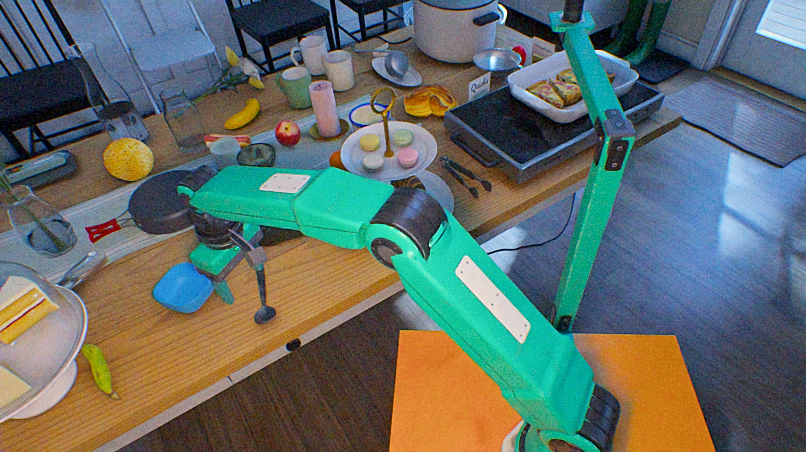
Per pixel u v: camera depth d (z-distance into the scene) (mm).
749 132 2429
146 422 923
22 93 2209
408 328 1786
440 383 904
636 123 1287
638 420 837
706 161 2311
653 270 1898
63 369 754
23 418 823
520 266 1950
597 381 889
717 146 2380
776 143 2360
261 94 1501
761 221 2035
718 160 2310
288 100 1426
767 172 2234
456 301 501
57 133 2428
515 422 847
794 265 1874
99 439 811
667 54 2957
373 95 893
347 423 1560
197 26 2544
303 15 2604
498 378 562
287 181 573
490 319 522
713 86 2721
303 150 1293
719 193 2161
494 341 518
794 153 2296
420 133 1036
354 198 525
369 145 1002
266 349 914
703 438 811
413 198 499
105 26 2537
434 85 1388
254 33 2511
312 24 2621
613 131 555
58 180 1262
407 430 849
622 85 1204
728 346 1662
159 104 2793
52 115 2179
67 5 2399
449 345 957
